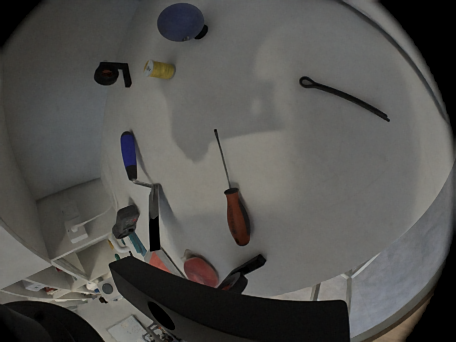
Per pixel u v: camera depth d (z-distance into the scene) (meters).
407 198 0.058
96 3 0.104
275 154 0.149
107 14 0.161
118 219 0.389
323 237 0.135
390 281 0.377
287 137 0.136
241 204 0.179
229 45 0.134
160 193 0.311
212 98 0.174
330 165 0.116
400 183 0.064
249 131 0.160
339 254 0.123
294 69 0.106
